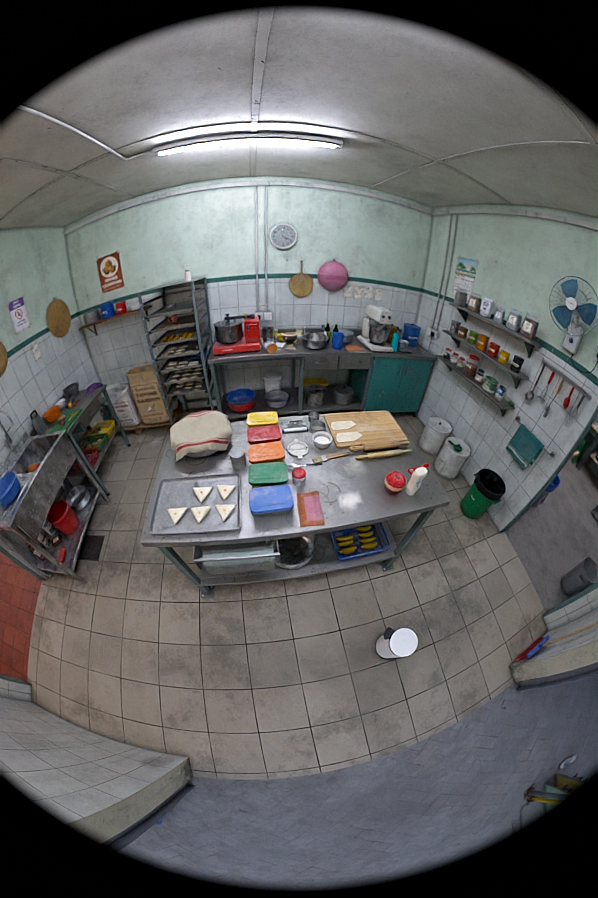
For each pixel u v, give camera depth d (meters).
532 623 1.044
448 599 1.367
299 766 0.588
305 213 1.740
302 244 1.974
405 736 0.685
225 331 2.046
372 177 1.271
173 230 1.613
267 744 0.703
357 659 1.129
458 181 0.871
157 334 2.323
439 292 2.130
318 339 2.437
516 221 0.875
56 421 1.513
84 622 1.063
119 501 1.924
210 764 0.541
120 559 1.514
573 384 0.941
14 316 0.918
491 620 1.173
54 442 1.244
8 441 1.003
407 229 1.891
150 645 1.087
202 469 1.135
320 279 2.262
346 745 0.693
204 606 1.358
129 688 0.818
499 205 0.928
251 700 0.923
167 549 0.943
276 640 1.229
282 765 0.591
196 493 1.000
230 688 0.968
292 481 1.087
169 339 1.913
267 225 1.785
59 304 1.437
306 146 0.840
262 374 2.940
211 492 1.032
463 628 1.182
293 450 1.245
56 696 0.527
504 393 1.535
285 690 0.986
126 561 1.512
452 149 0.504
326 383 2.937
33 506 0.942
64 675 0.691
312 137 0.704
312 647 1.200
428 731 0.677
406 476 1.131
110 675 0.842
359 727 0.782
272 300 2.352
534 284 1.019
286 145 0.828
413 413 3.128
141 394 2.346
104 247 1.476
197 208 1.516
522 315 1.243
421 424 2.944
